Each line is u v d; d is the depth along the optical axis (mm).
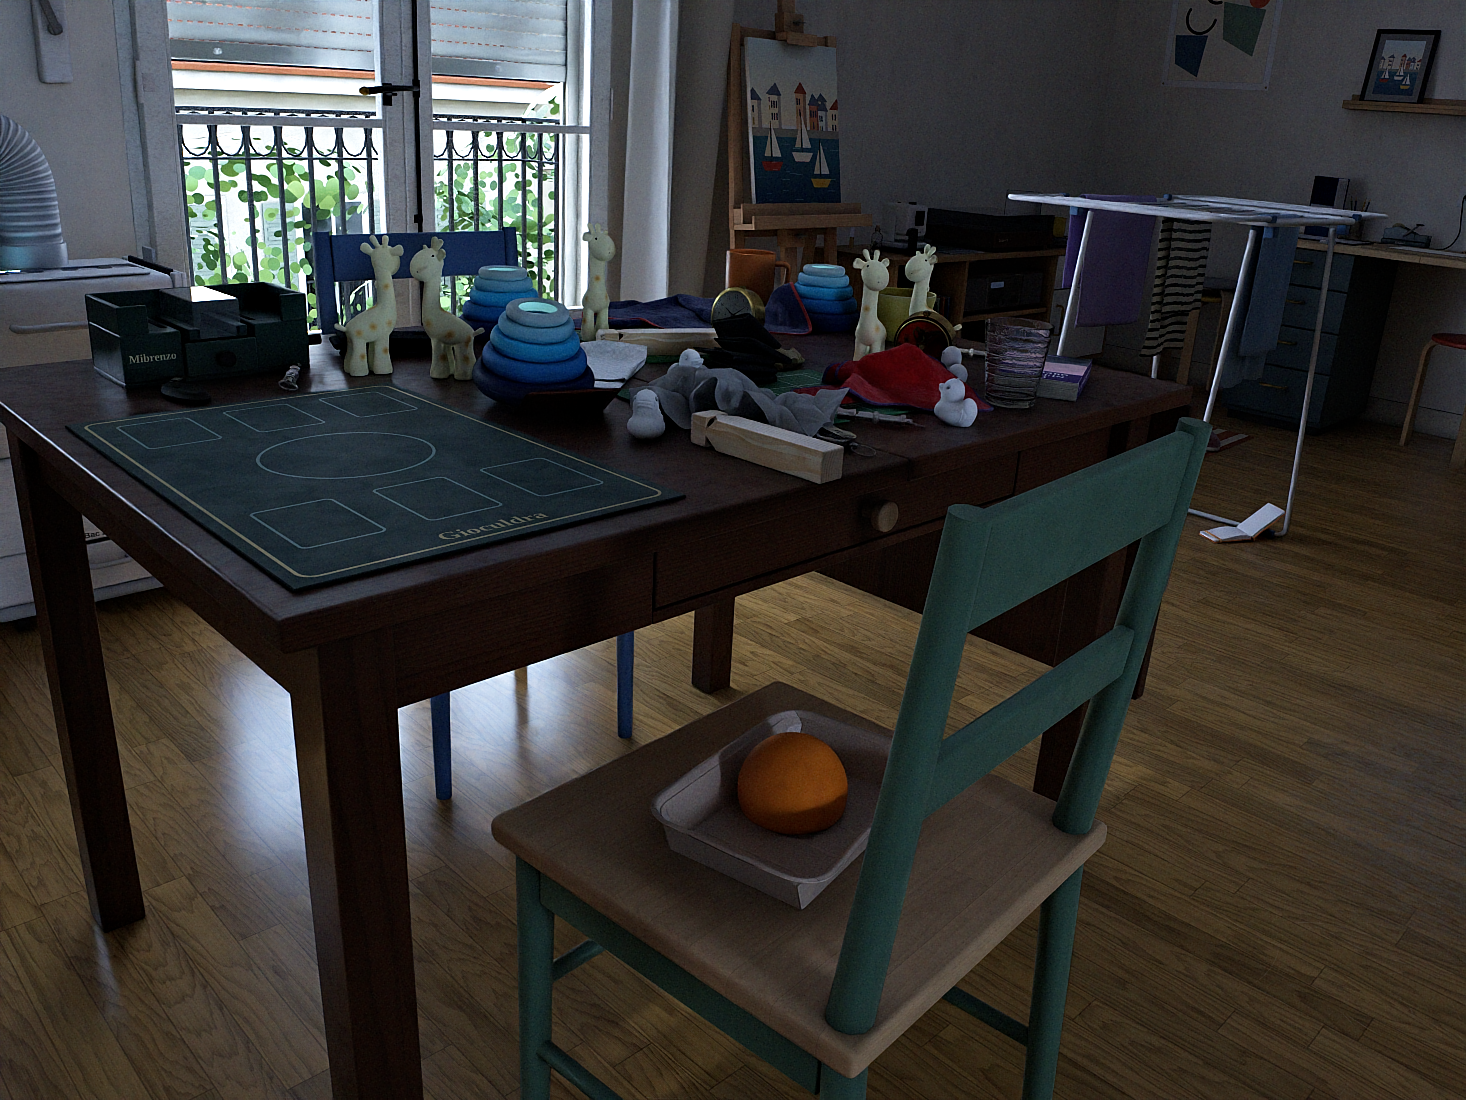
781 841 997
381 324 1319
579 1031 1380
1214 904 1674
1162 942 1588
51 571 1312
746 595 2685
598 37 3307
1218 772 2034
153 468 954
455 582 780
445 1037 1357
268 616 710
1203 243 2843
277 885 1602
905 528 1237
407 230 3057
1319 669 2463
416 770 1905
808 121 3641
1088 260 2956
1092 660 889
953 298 4297
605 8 3295
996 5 4616
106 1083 1253
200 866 1630
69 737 1380
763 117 3504
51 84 2423
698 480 1012
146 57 2500
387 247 1305
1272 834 1854
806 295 1762
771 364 1379
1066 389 1397
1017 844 1011
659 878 940
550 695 2176
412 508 894
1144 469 814
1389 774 2052
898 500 1204
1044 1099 1131
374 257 1302
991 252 4356
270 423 1104
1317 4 4639
